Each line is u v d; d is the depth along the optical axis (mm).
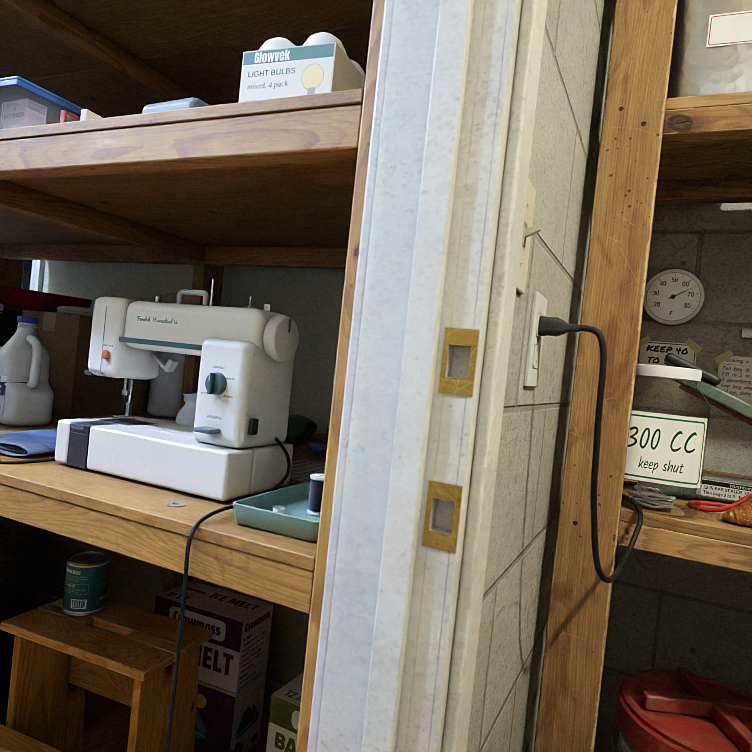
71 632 1233
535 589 961
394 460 552
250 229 1405
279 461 964
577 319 1082
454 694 549
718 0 947
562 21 709
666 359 1151
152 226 1494
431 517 550
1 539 1307
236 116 736
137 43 1357
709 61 947
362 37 1233
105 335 1007
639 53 940
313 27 1215
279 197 1093
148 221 1437
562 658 962
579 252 1021
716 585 1308
